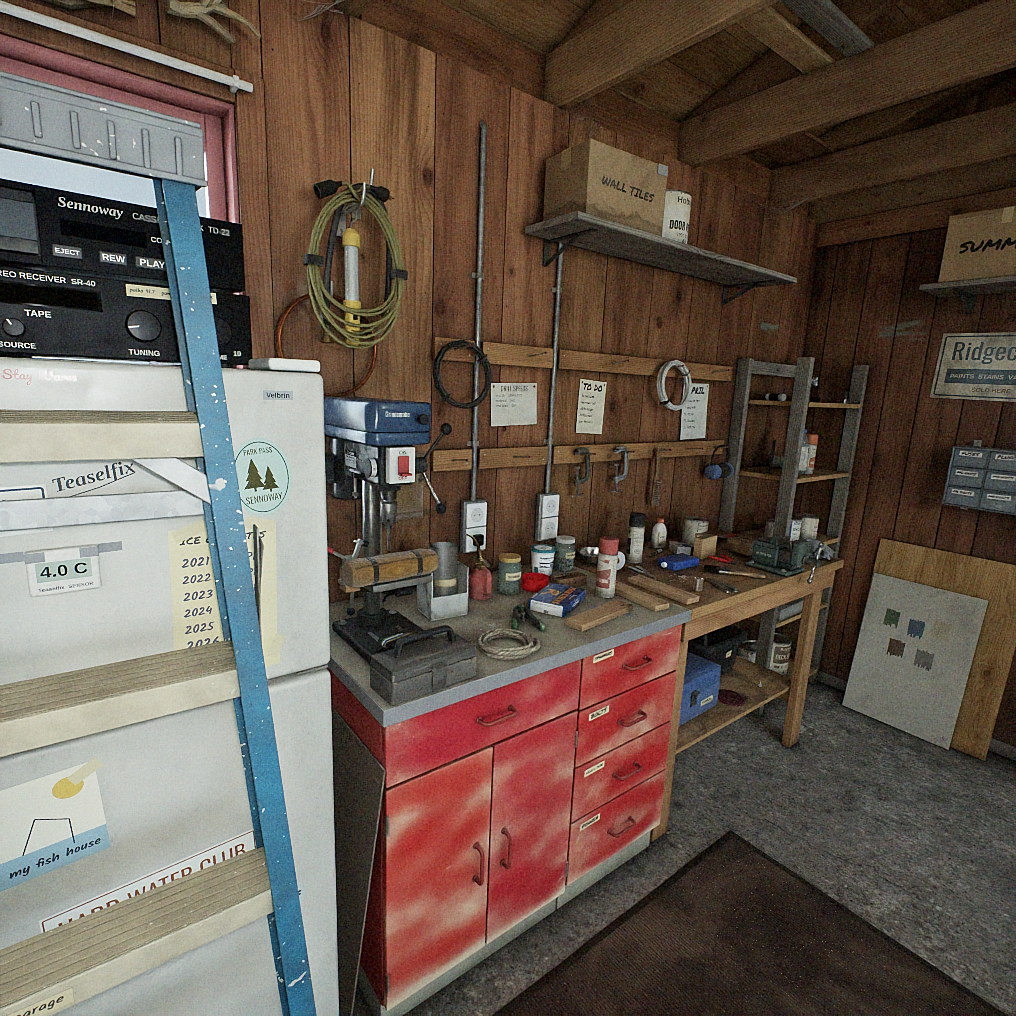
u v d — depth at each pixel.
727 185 2.576
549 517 2.248
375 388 1.749
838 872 2.001
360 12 1.500
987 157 2.228
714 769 2.530
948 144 2.319
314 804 1.060
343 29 1.508
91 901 0.860
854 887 1.942
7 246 0.787
